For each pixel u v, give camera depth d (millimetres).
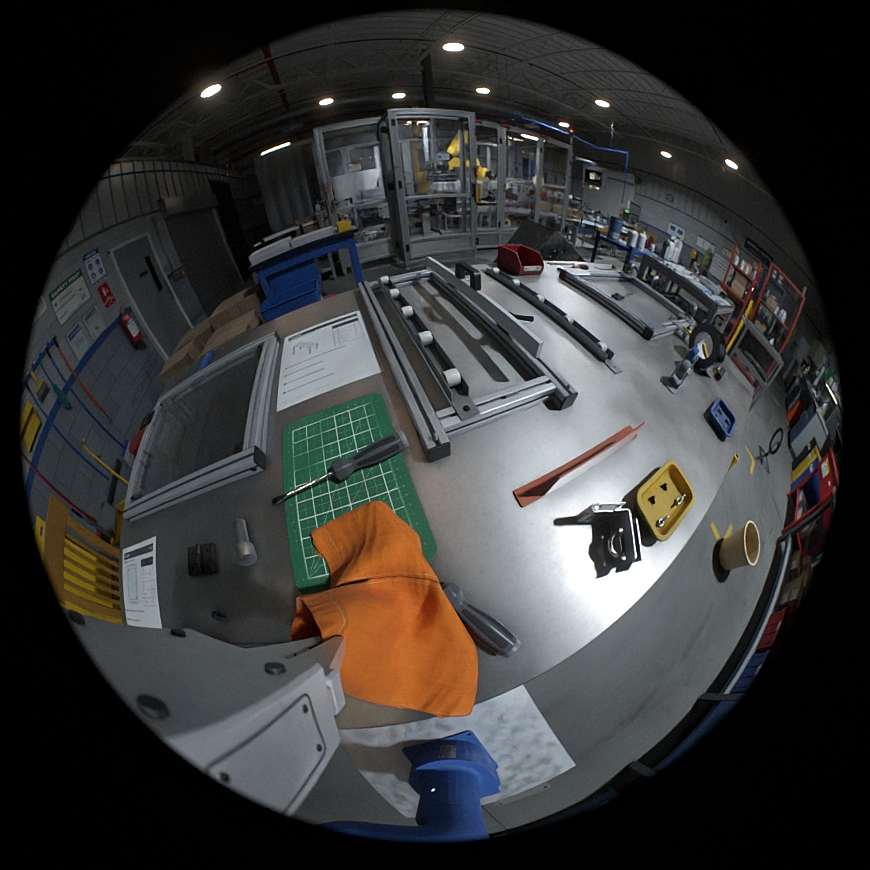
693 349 363
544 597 209
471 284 433
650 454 293
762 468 814
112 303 730
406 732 190
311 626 177
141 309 1215
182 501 289
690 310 508
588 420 341
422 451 331
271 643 179
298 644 85
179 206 1323
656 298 662
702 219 2464
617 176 4345
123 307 921
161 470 329
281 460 334
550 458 310
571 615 191
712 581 580
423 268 2970
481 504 282
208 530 262
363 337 505
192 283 2322
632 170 3651
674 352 450
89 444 559
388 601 185
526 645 180
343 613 133
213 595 203
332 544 249
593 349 436
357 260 1657
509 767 113
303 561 244
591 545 235
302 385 430
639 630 609
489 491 291
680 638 476
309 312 625
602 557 223
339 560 237
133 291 1011
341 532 251
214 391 461
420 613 194
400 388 371
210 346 1346
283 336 559
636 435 313
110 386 864
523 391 355
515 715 199
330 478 310
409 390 357
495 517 271
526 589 218
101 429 728
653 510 239
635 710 308
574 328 466
